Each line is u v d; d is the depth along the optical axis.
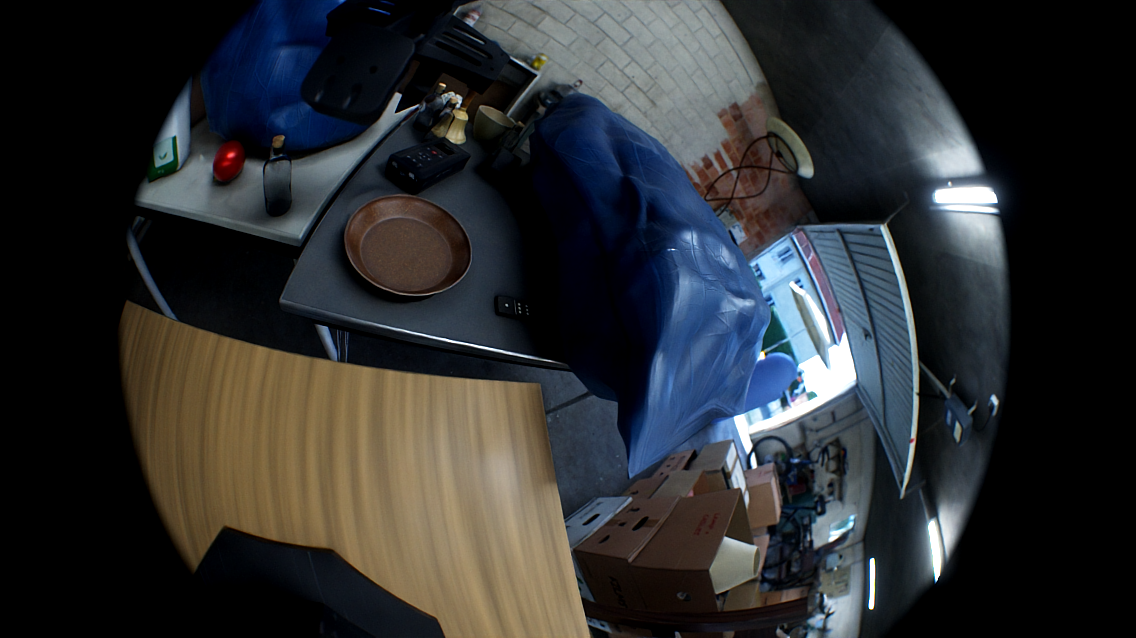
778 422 2.950
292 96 0.102
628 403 0.193
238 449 0.056
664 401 0.195
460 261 0.281
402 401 0.160
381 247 0.226
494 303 0.305
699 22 0.719
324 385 0.124
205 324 0.267
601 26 0.848
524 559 0.151
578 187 0.313
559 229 0.361
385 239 0.232
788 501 2.798
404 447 0.145
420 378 0.177
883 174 0.495
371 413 0.140
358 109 0.062
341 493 0.100
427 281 0.250
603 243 0.276
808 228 1.931
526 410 0.228
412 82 0.115
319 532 0.074
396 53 0.054
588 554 0.607
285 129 0.128
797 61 0.519
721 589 0.346
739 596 0.448
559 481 1.021
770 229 2.349
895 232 0.630
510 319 0.311
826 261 1.936
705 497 0.681
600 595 0.560
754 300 0.286
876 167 0.528
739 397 0.434
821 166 1.197
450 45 0.094
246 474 0.053
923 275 0.449
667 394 0.201
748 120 1.374
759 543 0.760
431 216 0.281
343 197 0.212
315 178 0.212
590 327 0.260
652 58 1.040
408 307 0.228
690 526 0.559
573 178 0.318
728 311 0.261
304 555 0.054
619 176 0.309
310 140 0.179
